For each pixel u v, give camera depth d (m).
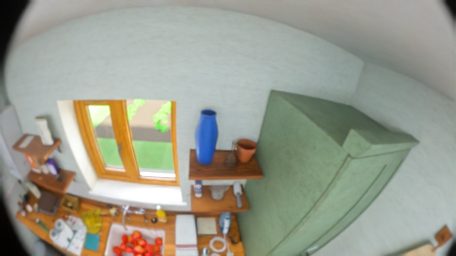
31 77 0.384
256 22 0.662
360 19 0.279
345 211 0.604
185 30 0.622
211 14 0.606
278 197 0.696
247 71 0.786
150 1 0.447
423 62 0.239
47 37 0.339
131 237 1.033
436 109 0.359
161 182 1.273
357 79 0.939
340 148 0.385
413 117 0.522
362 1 0.187
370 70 0.822
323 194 0.428
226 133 0.949
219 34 0.665
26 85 0.378
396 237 0.468
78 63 0.525
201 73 0.746
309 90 0.911
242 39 0.697
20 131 0.452
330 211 0.522
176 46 0.651
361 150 0.314
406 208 0.478
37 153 0.462
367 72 0.852
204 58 0.711
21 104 0.400
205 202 0.995
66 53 0.463
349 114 0.748
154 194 1.188
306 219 0.483
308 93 0.921
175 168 1.223
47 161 0.625
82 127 0.855
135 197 1.099
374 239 0.626
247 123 0.943
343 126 0.541
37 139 0.545
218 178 0.791
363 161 0.368
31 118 0.500
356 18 0.286
